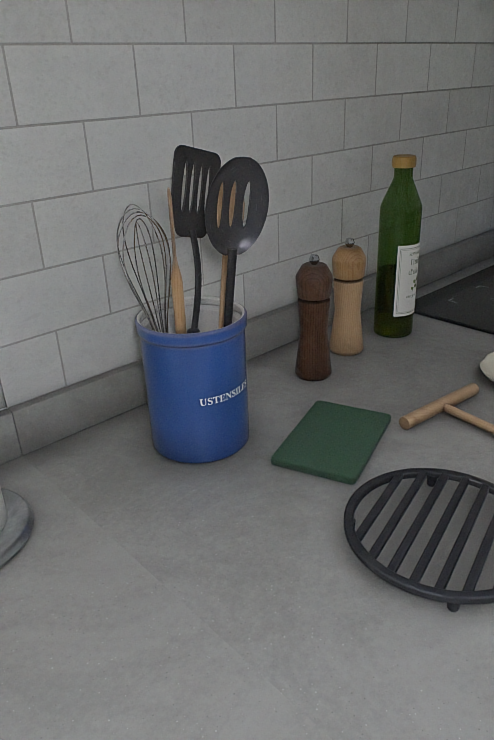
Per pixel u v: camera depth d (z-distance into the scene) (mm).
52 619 504
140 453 723
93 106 674
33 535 599
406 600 507
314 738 405
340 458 681
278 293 967
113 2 655
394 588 520
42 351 720
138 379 812
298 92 871
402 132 1060
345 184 999
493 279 1236
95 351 769
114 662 465
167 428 687
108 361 787
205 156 707
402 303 973
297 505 625
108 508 633
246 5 769
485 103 1213
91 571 552
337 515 608
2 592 533
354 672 449
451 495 629
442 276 1273
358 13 905
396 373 886
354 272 890
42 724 422
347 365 917
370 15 923
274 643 474
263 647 471
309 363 864
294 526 596
